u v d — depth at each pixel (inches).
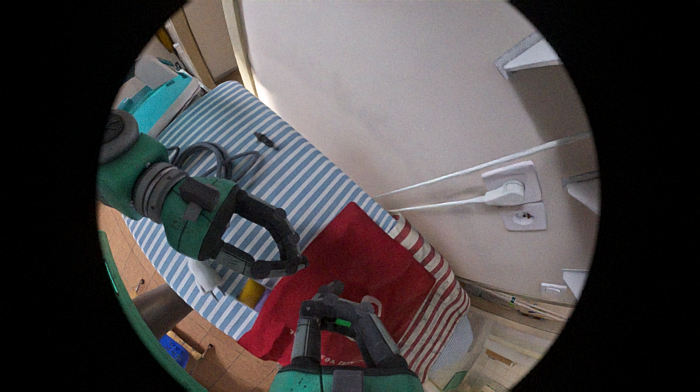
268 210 5.86
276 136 8.99
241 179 7.84
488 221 9.68
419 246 10.57
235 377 22.46
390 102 8.16
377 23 4.58
